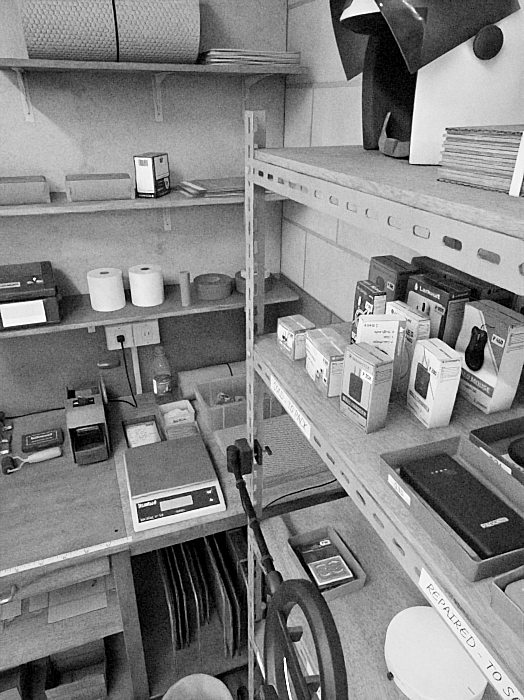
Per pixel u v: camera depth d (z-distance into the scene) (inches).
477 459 22.94
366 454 24.26
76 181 51.96
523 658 15.57
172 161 61.20
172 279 67.44
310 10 53.71
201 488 52.81
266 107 62.34
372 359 24.29
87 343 67.14
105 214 61.11
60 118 55.42
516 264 13.03
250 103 61.50
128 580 51.79
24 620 55.35
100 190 53.00
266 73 52.43
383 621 36.14
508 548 18.32
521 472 21.45
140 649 56.77
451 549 18.39
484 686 30.85
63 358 66.88
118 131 57.86
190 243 66.22
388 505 21.24
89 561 48.98
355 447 24.74
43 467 58.10
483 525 19.26
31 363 65.70
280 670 27.60
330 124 53.21
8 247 59.01
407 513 20.84
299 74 54.53
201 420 66.57
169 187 57.60
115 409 68.88
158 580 75.39
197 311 60.10
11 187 50.14
